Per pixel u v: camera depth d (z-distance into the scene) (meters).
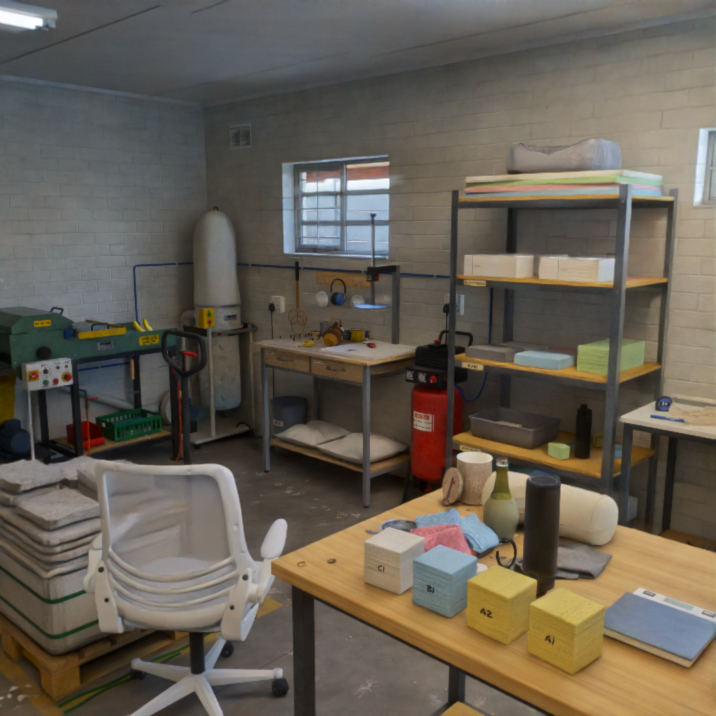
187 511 2.233
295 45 3.942
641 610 1.480
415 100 4.431
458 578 1.499
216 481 2.200
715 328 3.426
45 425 5.035
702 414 3.121
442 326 4.515
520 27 3.558
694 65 3.339
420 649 1.507
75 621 2.640
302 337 5.069
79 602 2.642
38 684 2.703
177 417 5.221
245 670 2.623
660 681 1.292
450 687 2.349
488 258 3.582
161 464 5.173
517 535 1.896
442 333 4.402
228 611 2.262
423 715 2.534
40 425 5.043
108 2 3.178
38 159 4.966
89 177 5.242
